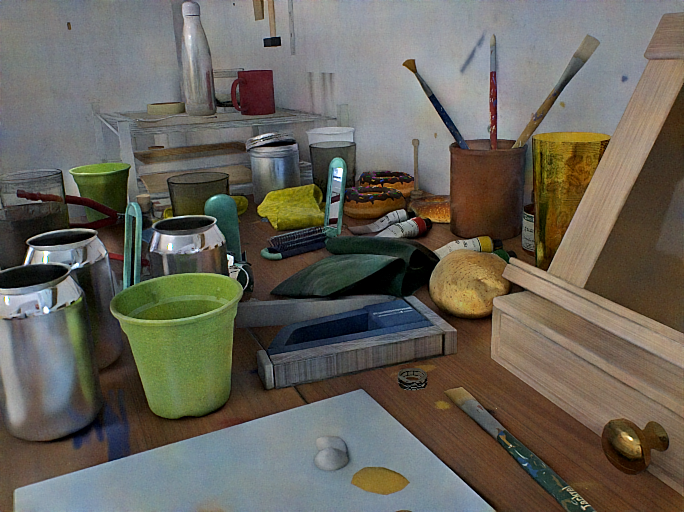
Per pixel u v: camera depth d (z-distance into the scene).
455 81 1.036
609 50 0.749
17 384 0.423
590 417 0.433
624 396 0.400
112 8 2.865
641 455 0.357
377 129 1.307
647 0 0.693
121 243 0.919
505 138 0.945
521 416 0.454
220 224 0.679
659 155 0.443
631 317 0.394
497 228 0.848
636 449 0.358
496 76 0.941
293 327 0.564
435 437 0.434
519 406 0.467
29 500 0.379
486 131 0.983
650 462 0.390
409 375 0.512
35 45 2.779
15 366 0.419
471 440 0.429
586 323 0.467
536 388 0.485
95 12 2.841
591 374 0.426
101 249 0.528
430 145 1.134
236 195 1.153
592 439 0.425
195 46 1.475
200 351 0.448
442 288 0.601
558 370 0.457
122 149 1.197
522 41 0.879
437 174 1.129
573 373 0.443
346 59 1.385
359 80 1.345
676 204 0.419
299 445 0.421
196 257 0.532
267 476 0.392
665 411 0.372
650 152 0.450
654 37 0.484
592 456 0.407
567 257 0.496
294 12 1.612
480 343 0.567
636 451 0.358
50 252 0.501
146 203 0.731
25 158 2.876
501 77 0.931
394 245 0.697
